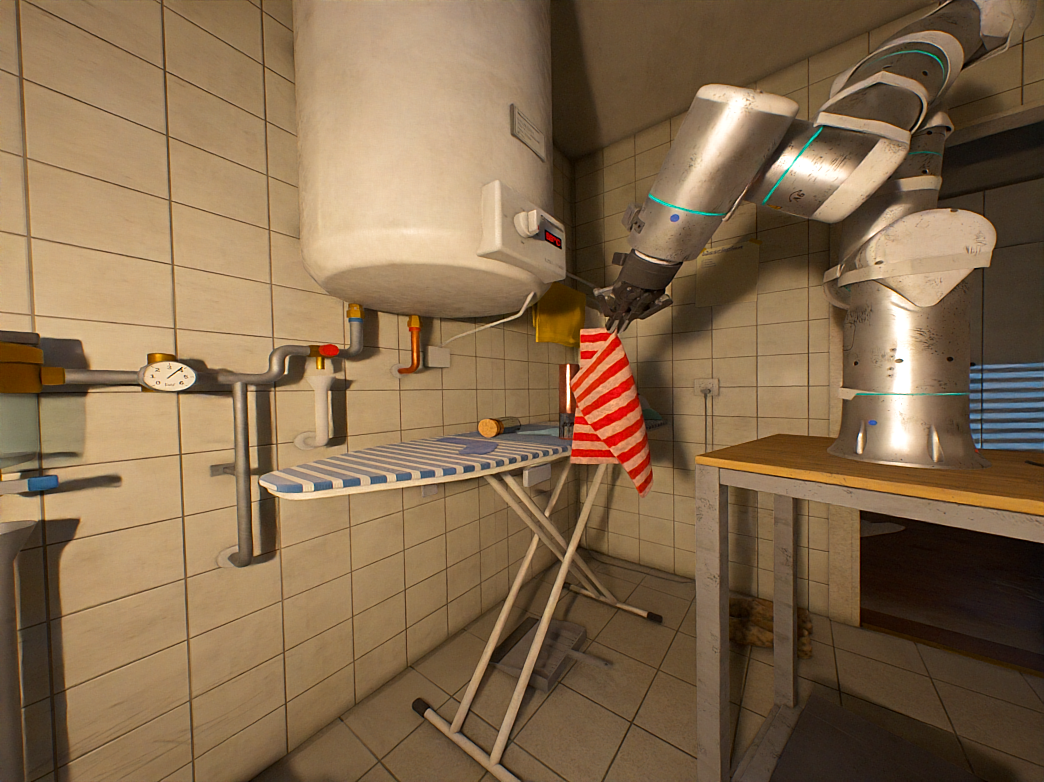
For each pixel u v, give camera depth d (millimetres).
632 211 473
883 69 406
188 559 661
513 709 798
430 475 537
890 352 476
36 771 529
